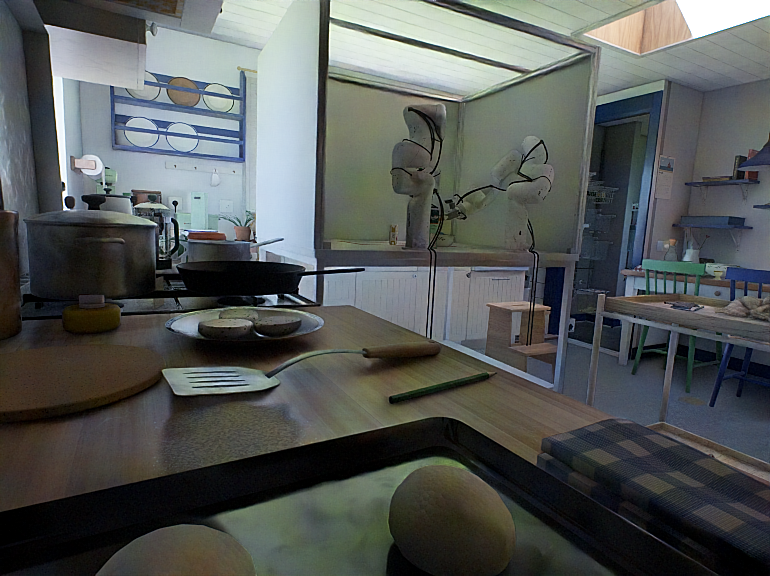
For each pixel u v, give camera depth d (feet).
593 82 6.695
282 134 6.306
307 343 1.941
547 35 6.192
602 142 16.207
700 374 11.010
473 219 9.435
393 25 8.852
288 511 0.798
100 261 2.415
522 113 8.120
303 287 9.503
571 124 7.165
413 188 5.726
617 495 0.847
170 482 0.799
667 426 5.791
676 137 11.698
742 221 11.176
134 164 9.552
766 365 10.902
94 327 1.938
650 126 11.413
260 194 7.731
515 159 7.307
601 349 12.820
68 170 7.174
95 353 1.562
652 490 0.797
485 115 9.034
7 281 1.768
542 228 7.743
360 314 2.626
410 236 5.883
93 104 9.071
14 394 1.184
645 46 9.561
